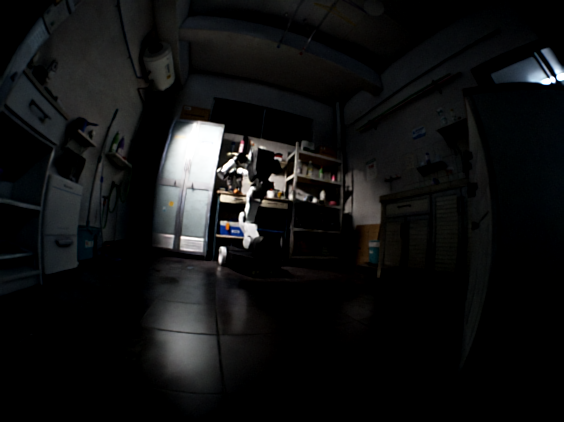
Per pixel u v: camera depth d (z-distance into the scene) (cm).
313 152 283.9
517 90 14.8
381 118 238.0
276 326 70.5
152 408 17.7
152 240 193.7
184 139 213.9
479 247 43.3
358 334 63.1
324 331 67.2
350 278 177.5
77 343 22.6
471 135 39.5
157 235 196.7
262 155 196.1
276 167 220.6
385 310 87.1
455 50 103.3
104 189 144.4
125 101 141.9
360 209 280.6
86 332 29.5
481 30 53.8
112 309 50.5
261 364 43.6
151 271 121.7
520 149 18.6
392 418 19.1
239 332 61.8
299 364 44.7
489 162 26.6
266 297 108.4
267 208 246.8
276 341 58.1
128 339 37.7
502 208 23.8
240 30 163.7
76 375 12.8
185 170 211.9
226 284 126.6
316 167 322.2
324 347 54.7
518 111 16.7
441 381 25.0
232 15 156.8
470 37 74.3
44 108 24.4
